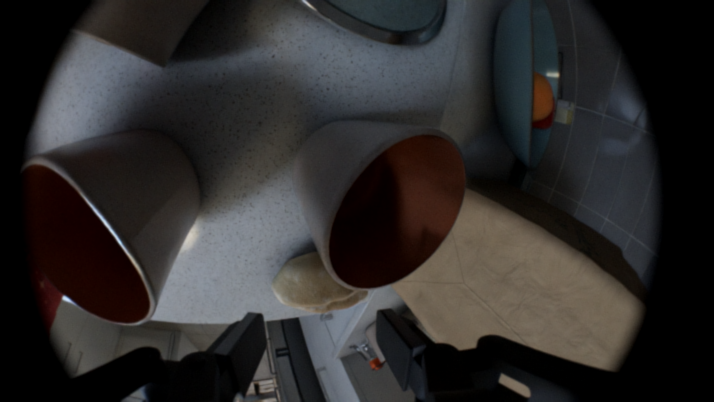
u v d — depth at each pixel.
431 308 0.185
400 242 0.110
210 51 0.063
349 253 0.104
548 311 0.067
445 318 0.166
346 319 0.356
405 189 0.124
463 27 0.108
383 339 0.067
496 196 0.165
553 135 0.307
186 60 0.059
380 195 0.148
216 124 0.085
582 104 0.180
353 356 0.387
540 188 0.368
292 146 0.112
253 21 0.064
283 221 0.134
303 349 0.695
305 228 0.145
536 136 0.210
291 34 0.077
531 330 0.075
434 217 0.099
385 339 0.065
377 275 0.091
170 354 0.857
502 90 0.131
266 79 0.086
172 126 0.073
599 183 0.178
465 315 0.141
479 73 0.144
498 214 0.115
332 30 0.084
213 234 0.114
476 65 0.137
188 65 0.061
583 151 0.218
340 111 0.113
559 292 0.062
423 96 0.132
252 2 0.057
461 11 0.098
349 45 0.092
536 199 0.218
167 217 0.051
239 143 0.097
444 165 0.081
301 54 0.086
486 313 0.120
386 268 0.097
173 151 0.066
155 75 0.053
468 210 0.145
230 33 0.063
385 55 0.104
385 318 0.068
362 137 0.057
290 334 0.754
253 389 2.172
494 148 0.223
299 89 0.096
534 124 0.177
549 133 0.191
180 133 0.077
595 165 0.186
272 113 0.097
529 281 0.088
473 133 0.183
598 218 0.181
